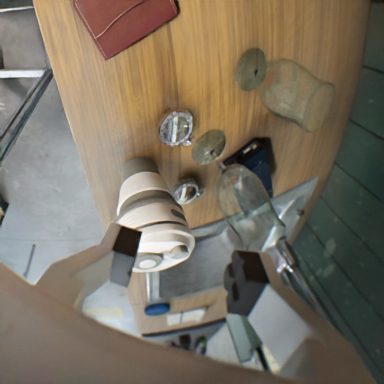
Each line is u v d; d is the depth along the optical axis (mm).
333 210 226
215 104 236
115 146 272
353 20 157
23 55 1216
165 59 226
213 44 212
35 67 1232
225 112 237
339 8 159
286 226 310
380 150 141
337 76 189
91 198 1548
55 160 1451
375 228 131
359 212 165
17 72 1105
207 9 200
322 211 255
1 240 1992
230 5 194
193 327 748
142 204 186
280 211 297
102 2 206
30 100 732
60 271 50
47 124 1354
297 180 264
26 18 1141
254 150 227
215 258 504
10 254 2100
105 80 243
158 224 158
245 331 503
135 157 274
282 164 255
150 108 248
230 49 211
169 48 221
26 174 1538
